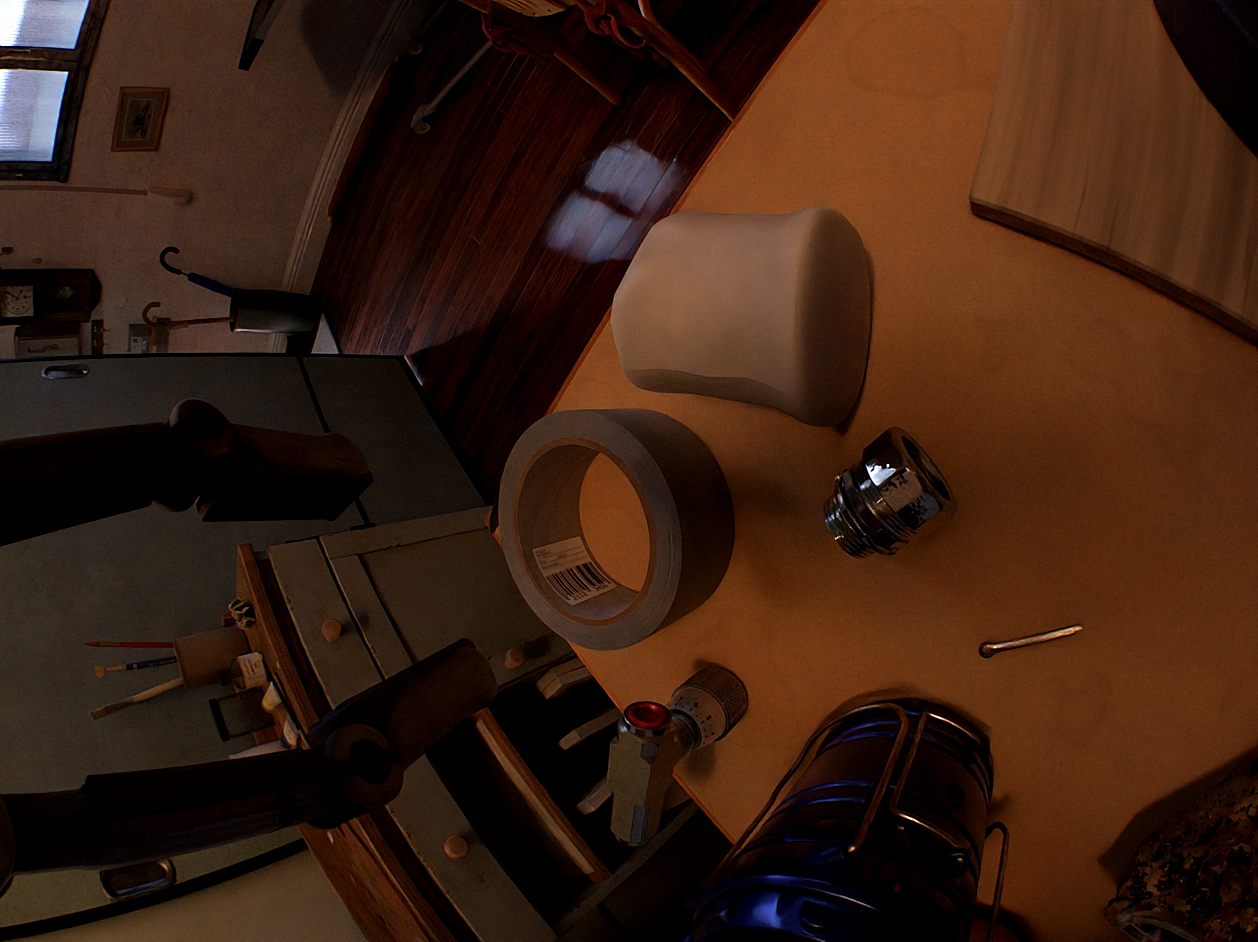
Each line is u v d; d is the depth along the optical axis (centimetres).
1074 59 11.5
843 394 17.9
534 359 136.5
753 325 15.1
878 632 20.0
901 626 19.4
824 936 8.9
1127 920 8.6
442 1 162.3
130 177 132.7
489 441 150.2
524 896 50.5
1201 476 12.0
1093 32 10.7
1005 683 16.7
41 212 107.8
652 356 18.1
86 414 81.6
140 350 179.9
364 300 196.8
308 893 56.5
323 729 6.3
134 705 55.9
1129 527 13.8
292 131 173.9
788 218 14.8
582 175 122.6
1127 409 13.7
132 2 83.6
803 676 22.1
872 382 19.6
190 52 116.6
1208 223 9.8
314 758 5.0
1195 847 8.0
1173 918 6.8
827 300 14.9
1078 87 11.7
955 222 16.9
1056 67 12.0
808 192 20.3
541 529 27.0
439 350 163.3
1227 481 11.2
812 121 19.7
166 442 5.7
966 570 17.8
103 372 91.3
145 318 159.7
